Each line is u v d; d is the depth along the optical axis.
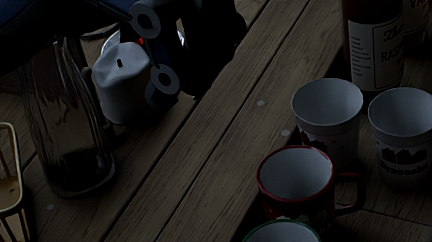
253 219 0.954
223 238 0.912
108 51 1.055
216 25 0.611
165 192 0.973
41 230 0.957
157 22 0.572
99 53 1.179
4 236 0.954
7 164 1.044
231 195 0.955
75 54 1.036
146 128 1.055
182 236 0.922
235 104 1.063
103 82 1.026
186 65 0.598
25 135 1.078
